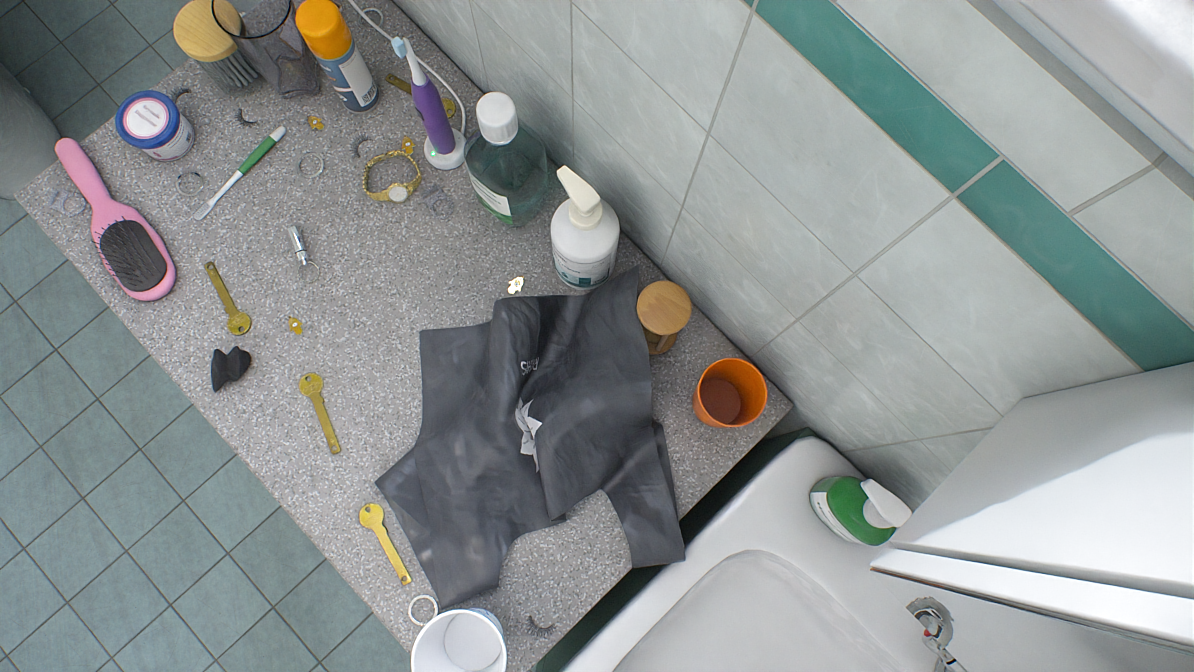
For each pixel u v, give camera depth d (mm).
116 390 1726
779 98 475
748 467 1032
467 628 833
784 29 423
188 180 931
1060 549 322
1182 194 306
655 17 519
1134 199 326
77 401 1720
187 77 957
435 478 843
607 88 665
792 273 644
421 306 908
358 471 870
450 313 907
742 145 553
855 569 862
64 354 1739
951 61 348
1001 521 385
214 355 859
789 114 479
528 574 853
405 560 853
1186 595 253
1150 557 272
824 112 450
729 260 734
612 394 803
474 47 867
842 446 876
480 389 856
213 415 878
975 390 548
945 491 477
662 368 900
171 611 1640
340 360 894
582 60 663
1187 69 268
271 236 920
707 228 718
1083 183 340
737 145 559
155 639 1628
